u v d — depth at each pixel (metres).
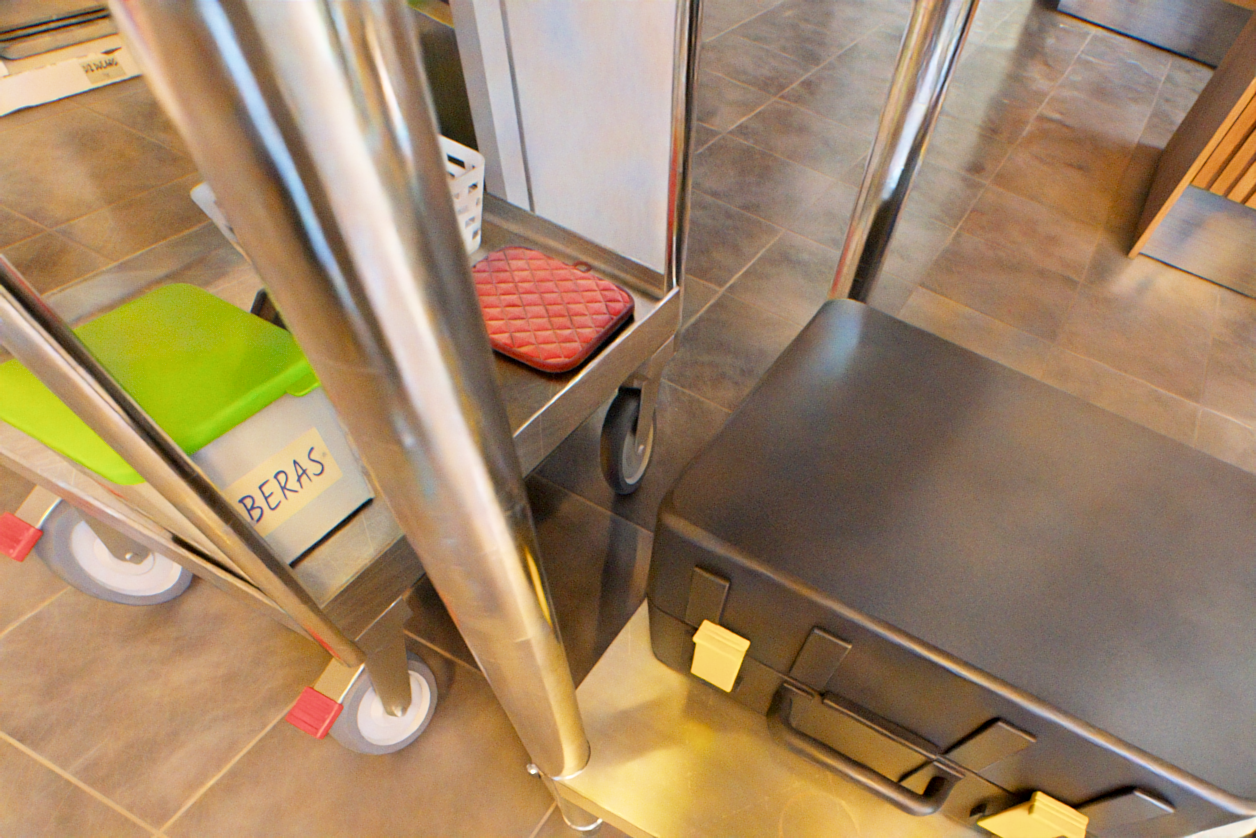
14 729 0.478
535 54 0.531
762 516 0.240
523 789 0.512
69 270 0.730
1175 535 0.269
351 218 0.072
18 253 0.732
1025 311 0.994
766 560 0.230
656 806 0.311
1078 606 0.241
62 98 0.899
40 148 0.835
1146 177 1.336
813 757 0.279
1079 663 0.227
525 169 0.595
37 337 0.172
